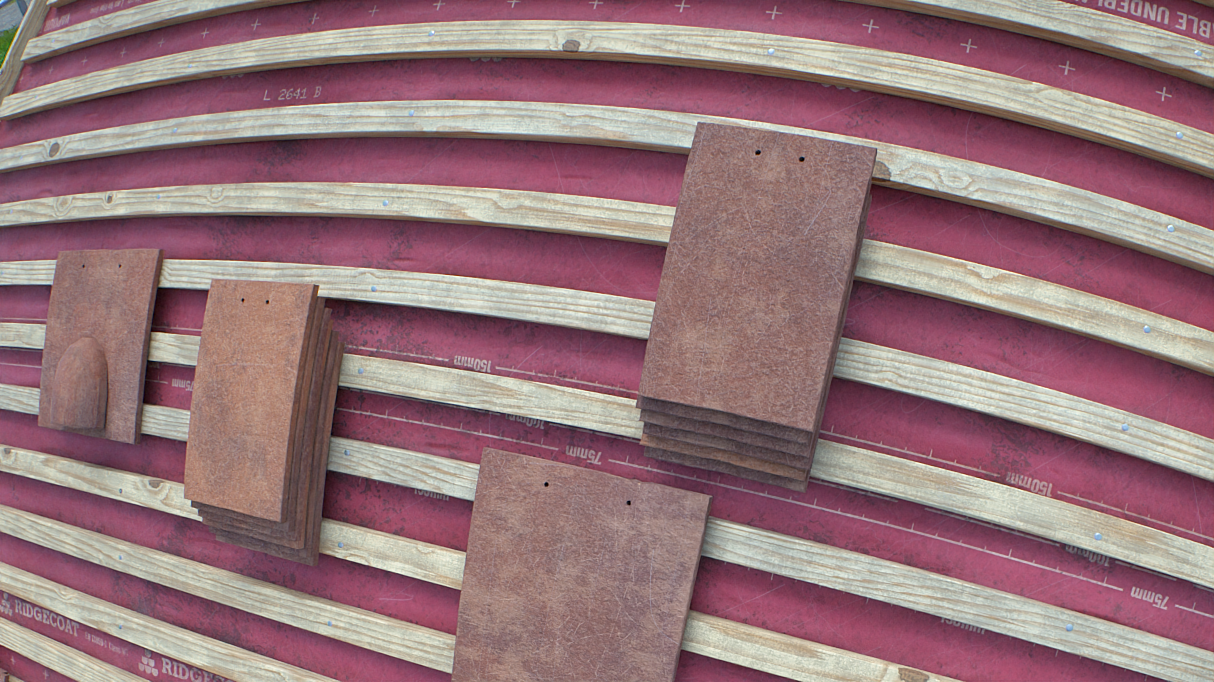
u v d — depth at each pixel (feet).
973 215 2.443
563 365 2.854
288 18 2.695
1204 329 2.288
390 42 2.556
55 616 3.748
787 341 2.361
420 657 3.156
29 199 3.157
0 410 3.507
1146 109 2.200
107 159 3.028
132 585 3.529
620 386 2.820
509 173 2.703
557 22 2.432
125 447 3.352
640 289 2.719
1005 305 2.411
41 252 3.217
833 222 2.248
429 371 2.859
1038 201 2.300
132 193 2.934
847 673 2.818
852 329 2.618
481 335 2.880
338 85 2.739
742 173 2.262
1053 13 2.107
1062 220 2.300
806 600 2.886
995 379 2.477
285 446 2.796
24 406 3.351
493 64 2.595
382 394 3.007
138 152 2.972
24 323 3.337
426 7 2.570
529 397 2.808
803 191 2.241
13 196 3.176
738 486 2.821
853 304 2.596
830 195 2.230
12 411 3.487
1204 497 2.502
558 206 2.614
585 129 2.524
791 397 2.404
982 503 2.584
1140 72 2.167
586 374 2.840
